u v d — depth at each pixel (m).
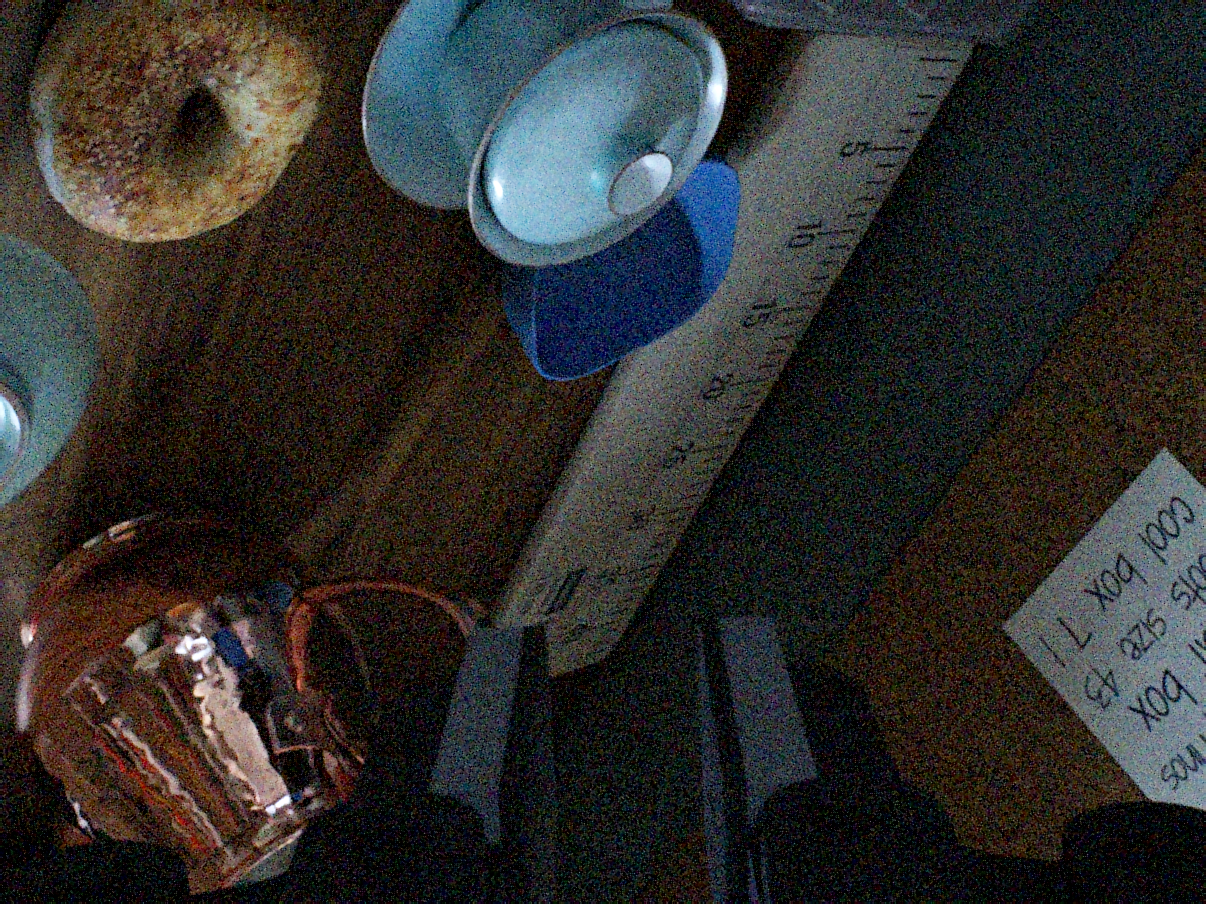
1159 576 0.691
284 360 0.595
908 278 0.778
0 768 0.682
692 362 0.756
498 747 0.114
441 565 0.782
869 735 0.122
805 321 0.794
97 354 0.429
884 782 0.102
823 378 0.829
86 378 0.427
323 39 0.452
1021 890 0.097
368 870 0.094
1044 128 0.708
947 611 0.782
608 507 0.816
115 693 0.552
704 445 0.828
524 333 0.604
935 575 0.785
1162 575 0.690
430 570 0.779
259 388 0.598
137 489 0.599
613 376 0.742
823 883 0.090
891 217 0.780
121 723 0.551
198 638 0.559
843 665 0.839
